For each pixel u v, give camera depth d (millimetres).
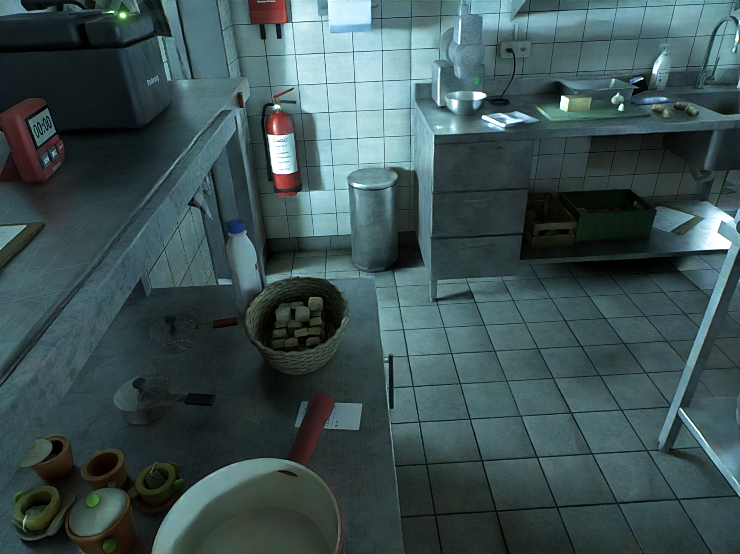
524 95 2792
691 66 2796
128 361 994
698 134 2496
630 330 2464
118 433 839
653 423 1973
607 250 2668
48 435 840
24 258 379
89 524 615
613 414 2019
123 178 520
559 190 3135
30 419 269
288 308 1005
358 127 2883
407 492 1755
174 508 618
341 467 766
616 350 2344
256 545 658
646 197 3185
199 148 613
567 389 2144
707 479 1756
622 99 2472
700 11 2655
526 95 2790
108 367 981
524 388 2158
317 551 648
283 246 3244
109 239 402
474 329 2515
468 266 2577
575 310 2620
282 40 2637
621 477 1775
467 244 2512
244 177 1047
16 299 331
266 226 3170
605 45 2719
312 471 654
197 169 583
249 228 1106
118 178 521
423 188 2645
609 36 2697
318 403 751
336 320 1043
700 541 1573
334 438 814
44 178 514
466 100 2376
